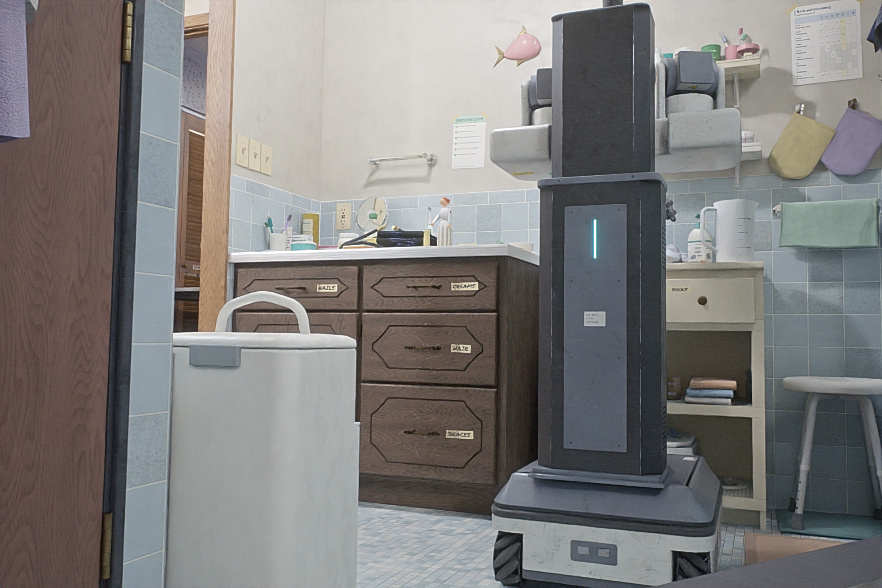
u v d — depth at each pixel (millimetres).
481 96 3149
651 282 1682
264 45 3038
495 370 2416
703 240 2503
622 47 1739
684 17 2862
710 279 2410
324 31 3455
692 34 2847
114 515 1132
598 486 1705
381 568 1903
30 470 1016
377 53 3345
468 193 3140
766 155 2724
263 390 1270
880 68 2606
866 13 2633
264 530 1252
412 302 2535
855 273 2591
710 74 1907
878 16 2484
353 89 3379
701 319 2412
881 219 2572
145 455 1205
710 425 2725
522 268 2592
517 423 2521
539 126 1928
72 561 1076
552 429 1720
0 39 772
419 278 2531
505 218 3071
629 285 1678
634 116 1721
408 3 3303
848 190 2615
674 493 1645
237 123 2876
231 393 1293
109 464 1138
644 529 1623
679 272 2466
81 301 1094
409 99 3272
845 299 2597
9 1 790
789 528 2327
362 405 2581
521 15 3105
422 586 1770
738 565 1971
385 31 3337
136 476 1187
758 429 2349
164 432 1243
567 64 1783
